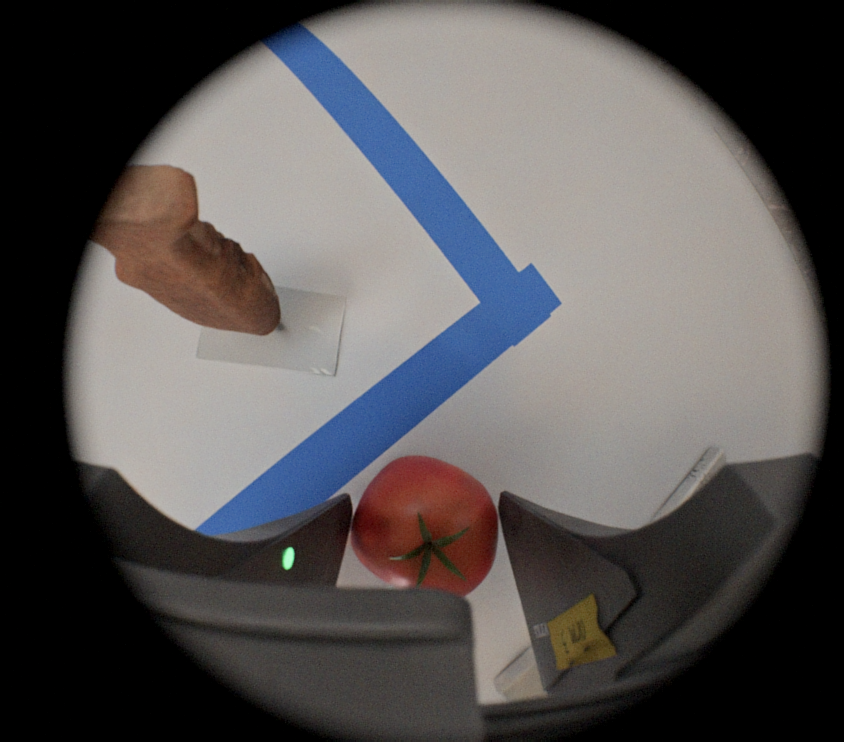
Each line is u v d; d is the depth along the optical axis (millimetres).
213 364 158
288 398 164
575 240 203
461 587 122
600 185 210
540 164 202
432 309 182
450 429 179
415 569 120
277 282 167
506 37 206
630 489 199
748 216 242
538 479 187
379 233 179
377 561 121
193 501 151
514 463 185
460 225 188
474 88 197
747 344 229
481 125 196
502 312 189
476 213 191
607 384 200
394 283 179
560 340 196
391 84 186
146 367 151
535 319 193
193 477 152
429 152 188
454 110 193
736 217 238
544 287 196
